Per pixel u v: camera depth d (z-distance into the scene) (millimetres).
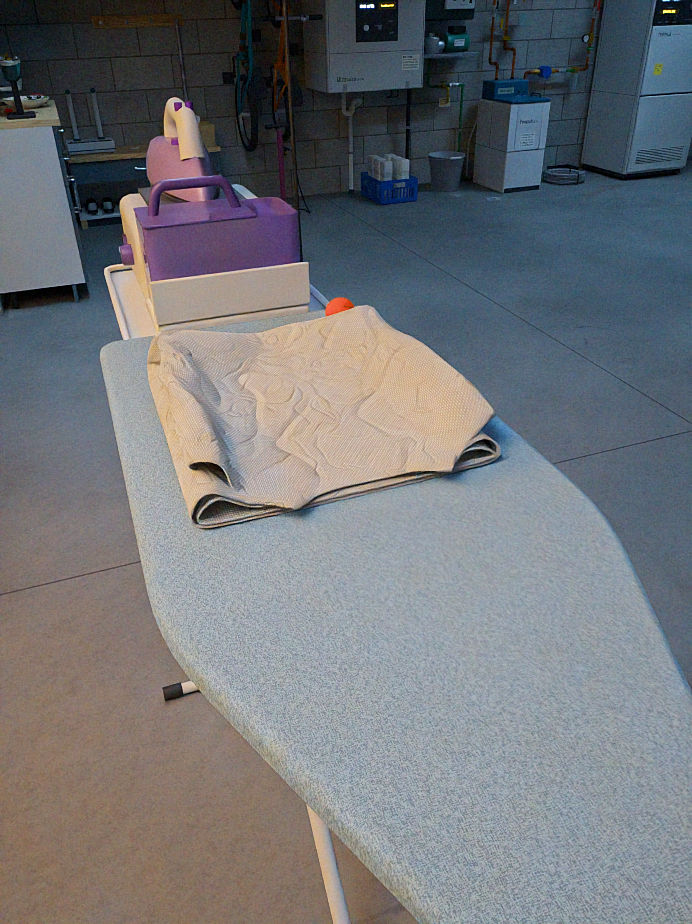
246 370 789
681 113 5696
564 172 5981
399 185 5360
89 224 4954
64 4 4523
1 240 3389
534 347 3058
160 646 1660
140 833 1282
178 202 1089
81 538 2009
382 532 581
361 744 414
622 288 3663
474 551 558
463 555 555
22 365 3016
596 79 5897
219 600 518
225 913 1165
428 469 630
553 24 5655
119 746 1436
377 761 405
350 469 646
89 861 1242
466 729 421
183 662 482
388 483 630
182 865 1232
